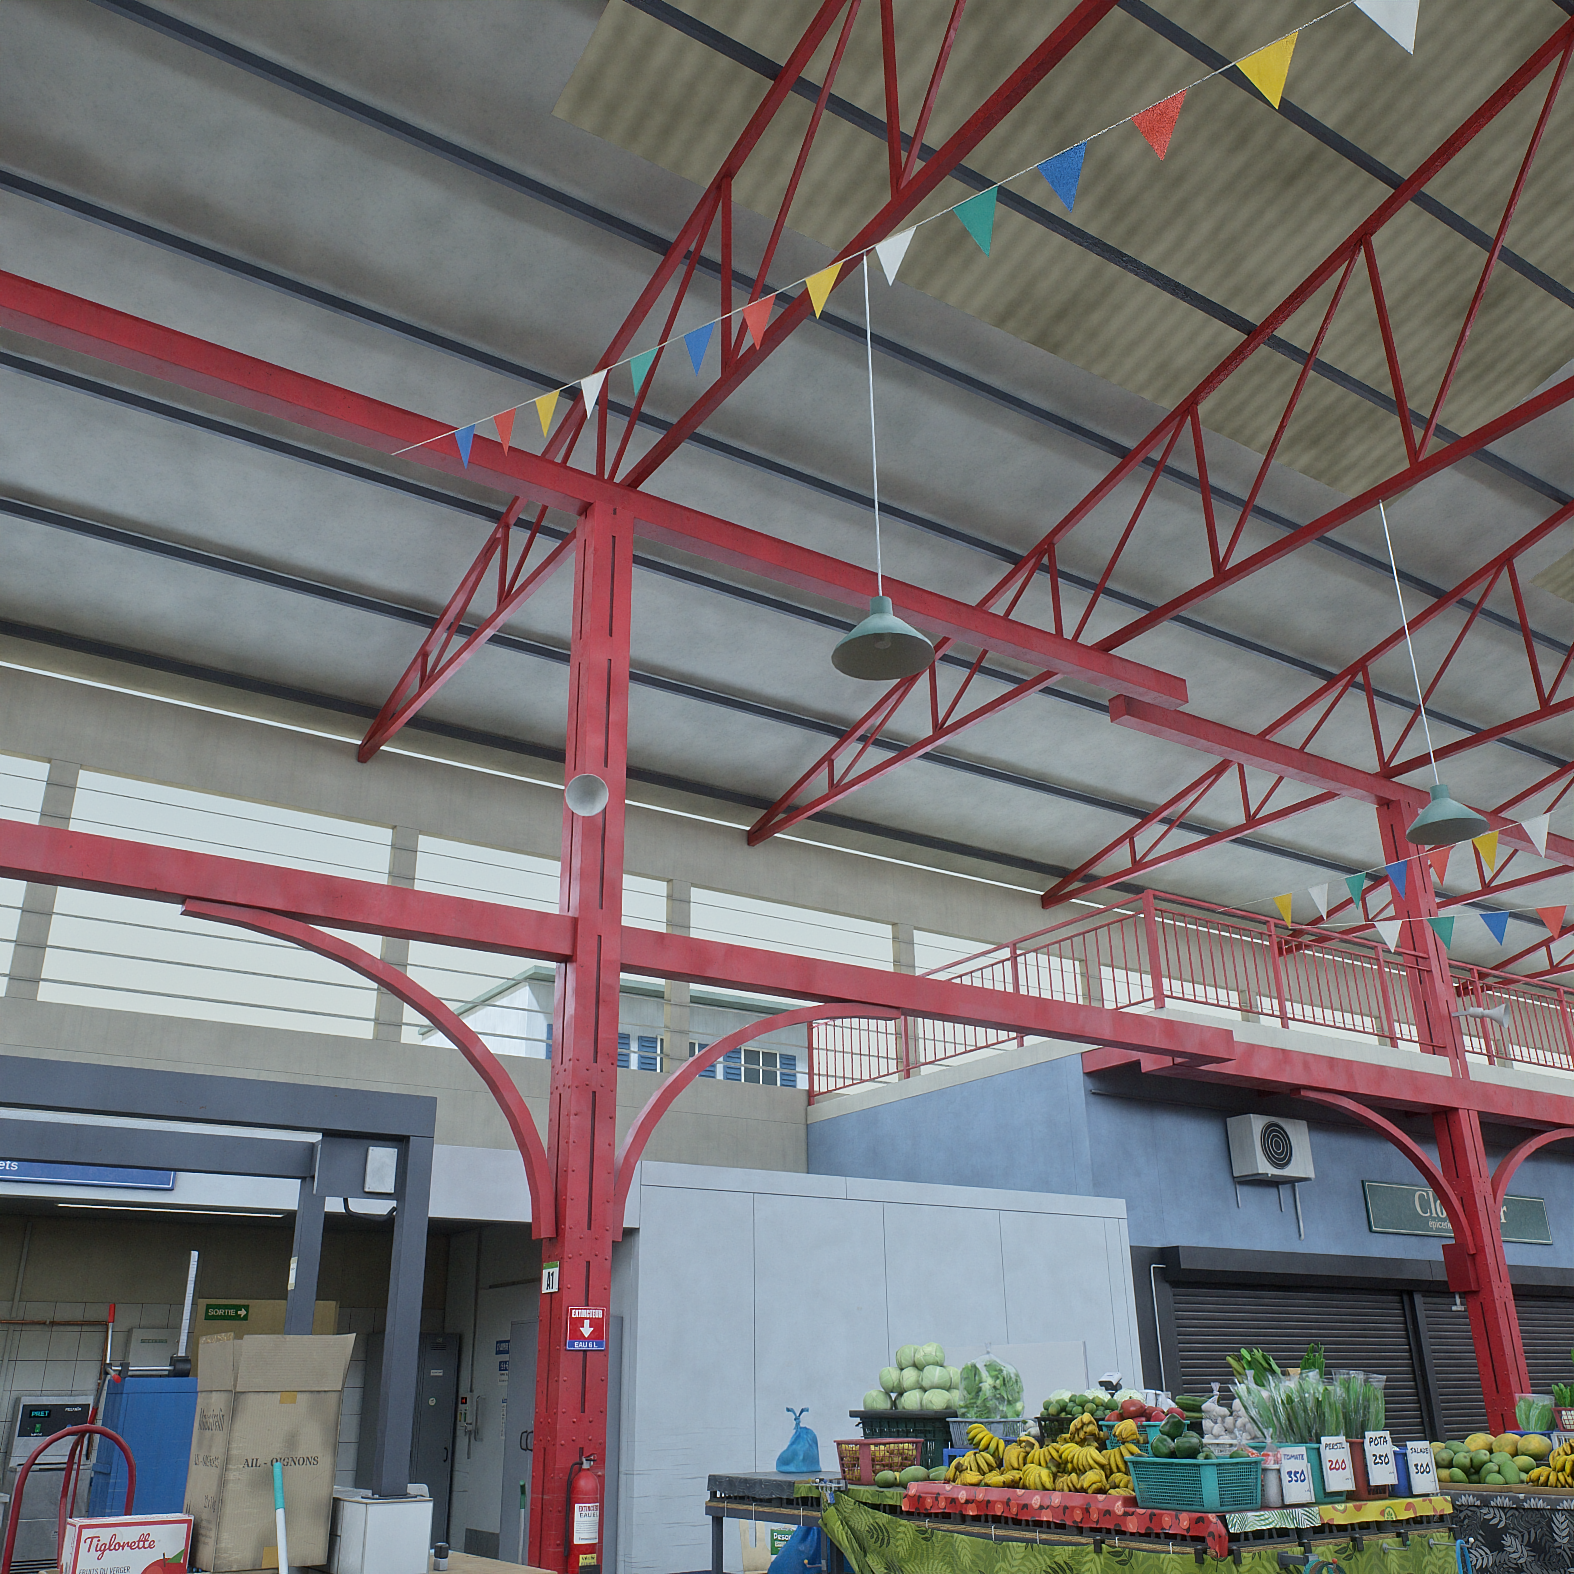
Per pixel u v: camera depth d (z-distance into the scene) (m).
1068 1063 13.215
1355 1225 14.434
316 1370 4.333
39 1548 9.719
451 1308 12.154
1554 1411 8.246
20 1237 10.738
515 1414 9.766
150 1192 8.215
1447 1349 14.718
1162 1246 12.893
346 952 8.194
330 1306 13.006
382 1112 4.557
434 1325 12.170
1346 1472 4.878
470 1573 4.642
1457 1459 6.429
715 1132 15.763
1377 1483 4.934
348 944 8.216
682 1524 9.284
